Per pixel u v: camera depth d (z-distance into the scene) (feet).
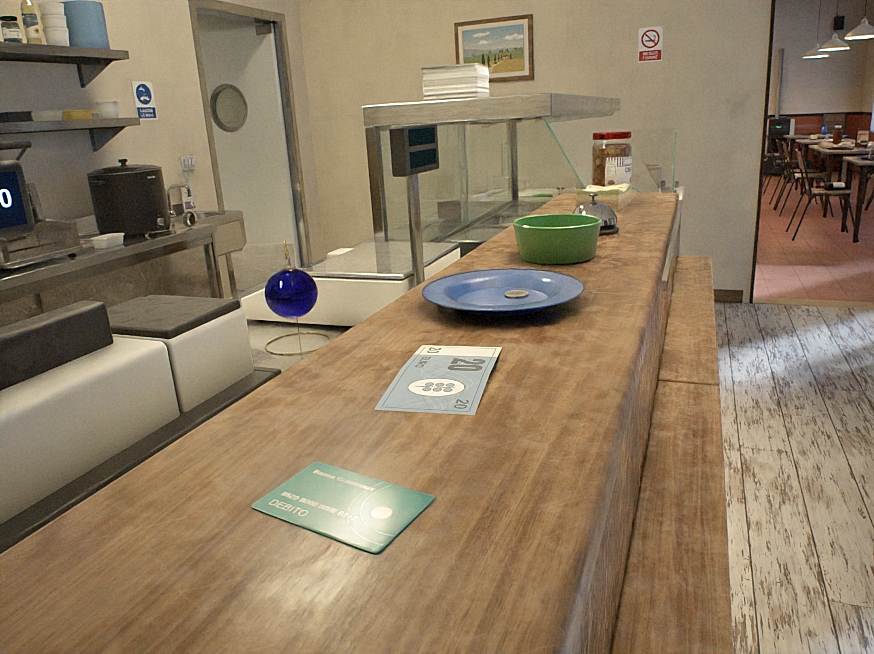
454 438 1.326
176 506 1.139
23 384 1.903
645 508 3.646
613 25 13.538
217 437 1.391
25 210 1.756
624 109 13.958
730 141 13.368
